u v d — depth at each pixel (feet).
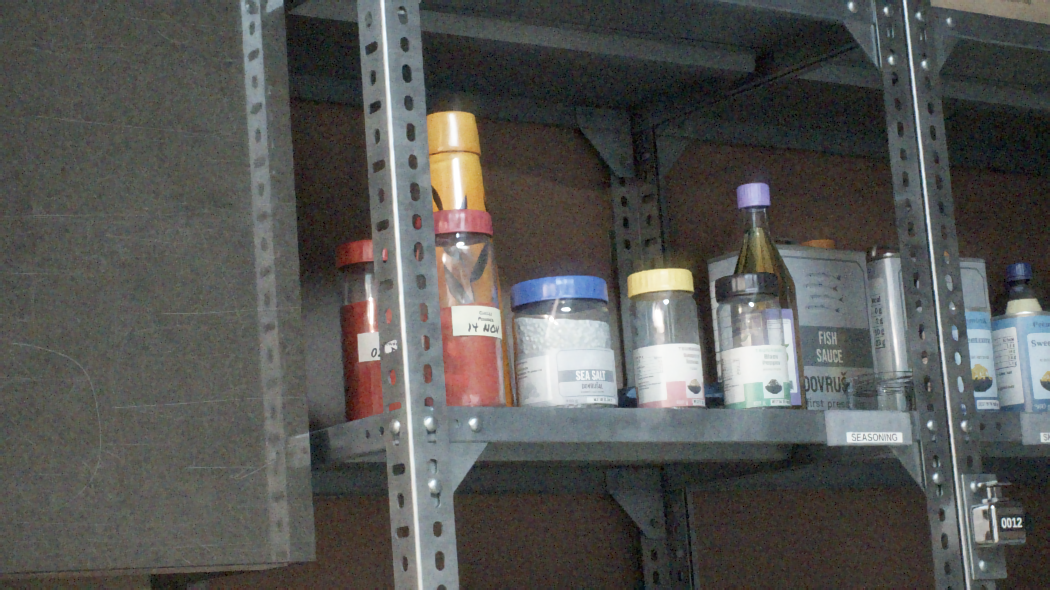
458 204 6.449
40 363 5.594
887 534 8.729
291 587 7.150
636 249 8.160
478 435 5.861
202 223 5.938
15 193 5.640
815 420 6.573
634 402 6.972
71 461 5.593
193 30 6.033
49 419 5.580
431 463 5.766
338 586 7.252
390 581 7.370
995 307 9.337
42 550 5.504
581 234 8.115
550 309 6.522
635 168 8.221
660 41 7.368
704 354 8.352
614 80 7.831
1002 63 8.003
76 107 5.785
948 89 8.166
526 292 6.287
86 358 5.669
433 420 5.764
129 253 5.795
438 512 5.734
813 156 8.879
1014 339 7.409
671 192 8.407
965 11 7.306
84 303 5.695
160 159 5.900
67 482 5.576
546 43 7.105
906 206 7.044
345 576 7.274
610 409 6.135
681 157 8.469
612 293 8.148
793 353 6.958
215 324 5.904
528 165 8.032
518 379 6.298
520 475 7.662
